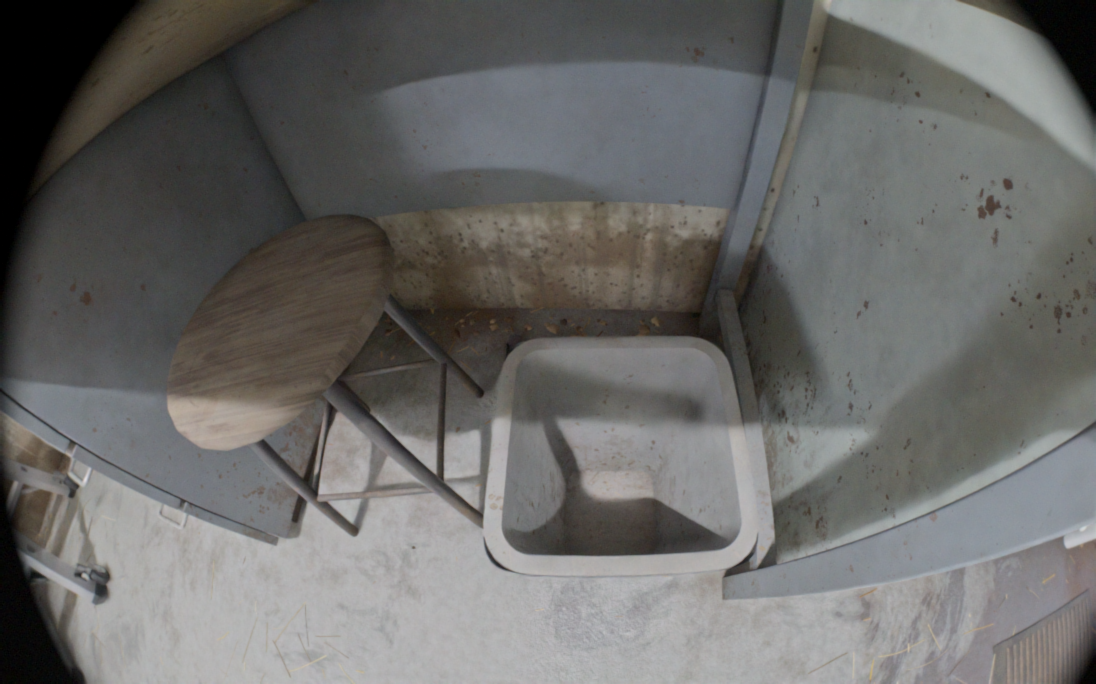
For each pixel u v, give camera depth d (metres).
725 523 0.347
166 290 0.332
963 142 0.178
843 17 0.273
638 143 0.494
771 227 0.624
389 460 0.711
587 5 0.327
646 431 0.562
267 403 0.251
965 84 0.151
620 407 0.511
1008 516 0.108
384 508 0.659
